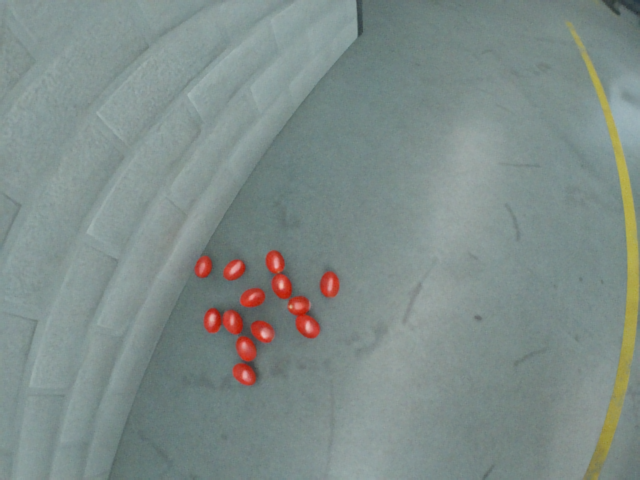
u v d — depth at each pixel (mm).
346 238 502
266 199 549
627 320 373
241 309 476
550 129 556
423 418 384
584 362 367
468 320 430
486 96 607
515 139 550
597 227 452
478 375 396
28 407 200
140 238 361
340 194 535
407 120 590
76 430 288
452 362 410
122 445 396
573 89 615
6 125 125
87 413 313
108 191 281
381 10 831
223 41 336
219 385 433
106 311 332
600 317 389
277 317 466
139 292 390
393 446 373
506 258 458
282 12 409
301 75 581
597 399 335
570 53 705
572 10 939
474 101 602
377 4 859
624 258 418
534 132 554
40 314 222
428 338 428
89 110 210
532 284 435
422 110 599
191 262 500
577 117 568
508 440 347
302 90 617
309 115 623
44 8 97
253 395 423
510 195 500
